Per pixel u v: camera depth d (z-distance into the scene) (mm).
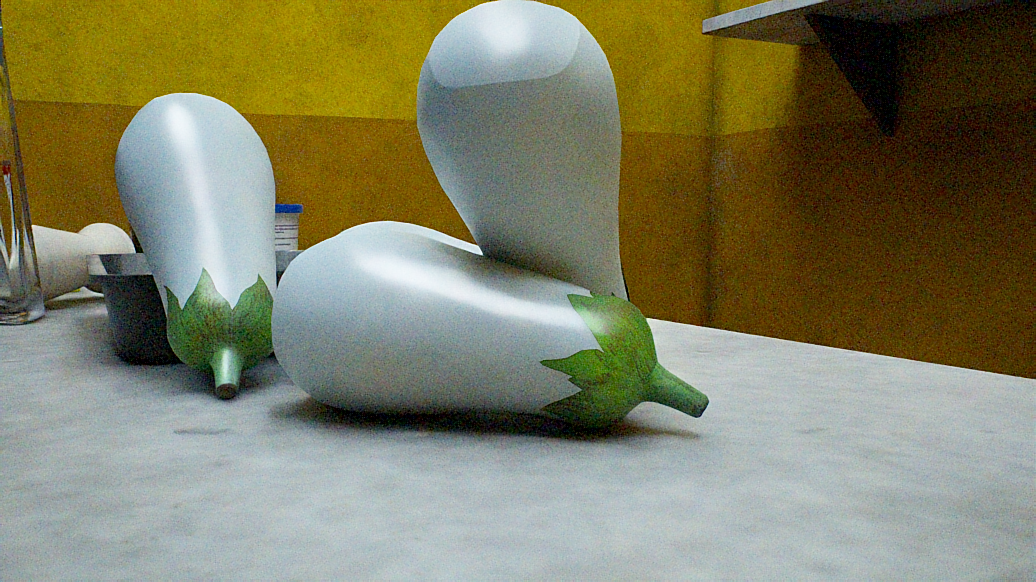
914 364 490
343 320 336
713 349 544
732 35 1593
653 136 1846
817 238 1687
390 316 332
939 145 1464
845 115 1621
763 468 290
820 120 1670
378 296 334
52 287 780
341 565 211
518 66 305
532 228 338
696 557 216
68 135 1325
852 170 1612
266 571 208
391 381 338
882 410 376
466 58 309
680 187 1890
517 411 339
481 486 272
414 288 334
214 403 393
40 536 233
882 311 1571
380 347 333
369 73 1540
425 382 335
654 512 248
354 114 1532
